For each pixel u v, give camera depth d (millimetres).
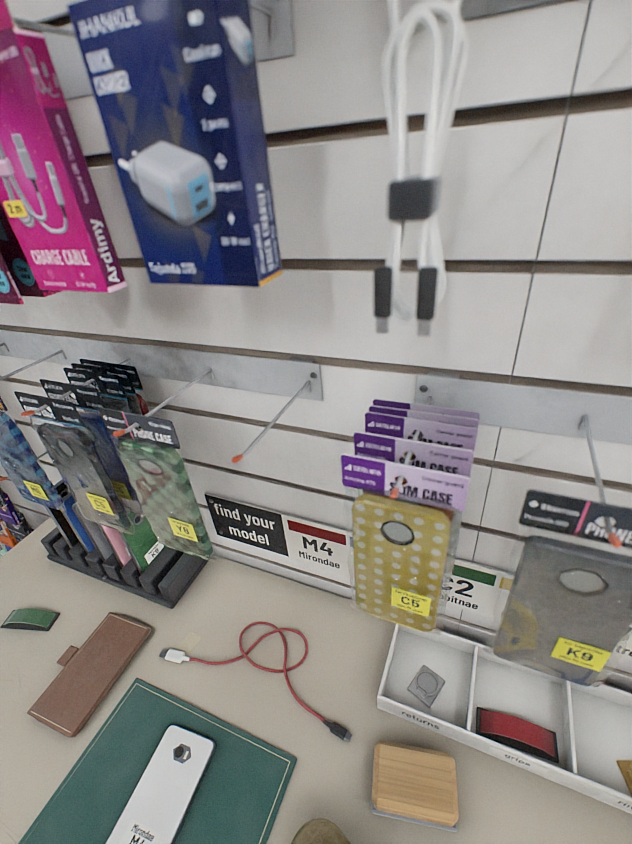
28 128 262
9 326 653
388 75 180
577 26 242
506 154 287
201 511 709
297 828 445
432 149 188
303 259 400
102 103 228
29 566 778
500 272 331
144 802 465
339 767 486
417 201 195
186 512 460
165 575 698
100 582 734
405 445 335
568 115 265
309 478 553
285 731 521
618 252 292
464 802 451
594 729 492
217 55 193
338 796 464
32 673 609
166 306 485
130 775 493
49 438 491
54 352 617
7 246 378
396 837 433
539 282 321
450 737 498
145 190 247
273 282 412
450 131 292
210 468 632
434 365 394
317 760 493
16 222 311
